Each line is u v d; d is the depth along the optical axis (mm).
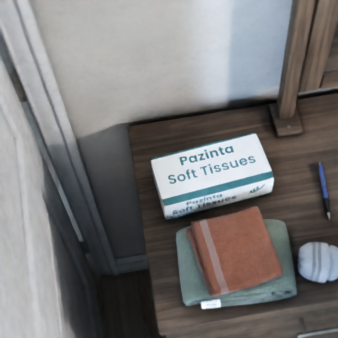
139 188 1327
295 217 1271
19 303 909
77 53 1222
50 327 1105
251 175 1245
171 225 1277
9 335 812
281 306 1176
